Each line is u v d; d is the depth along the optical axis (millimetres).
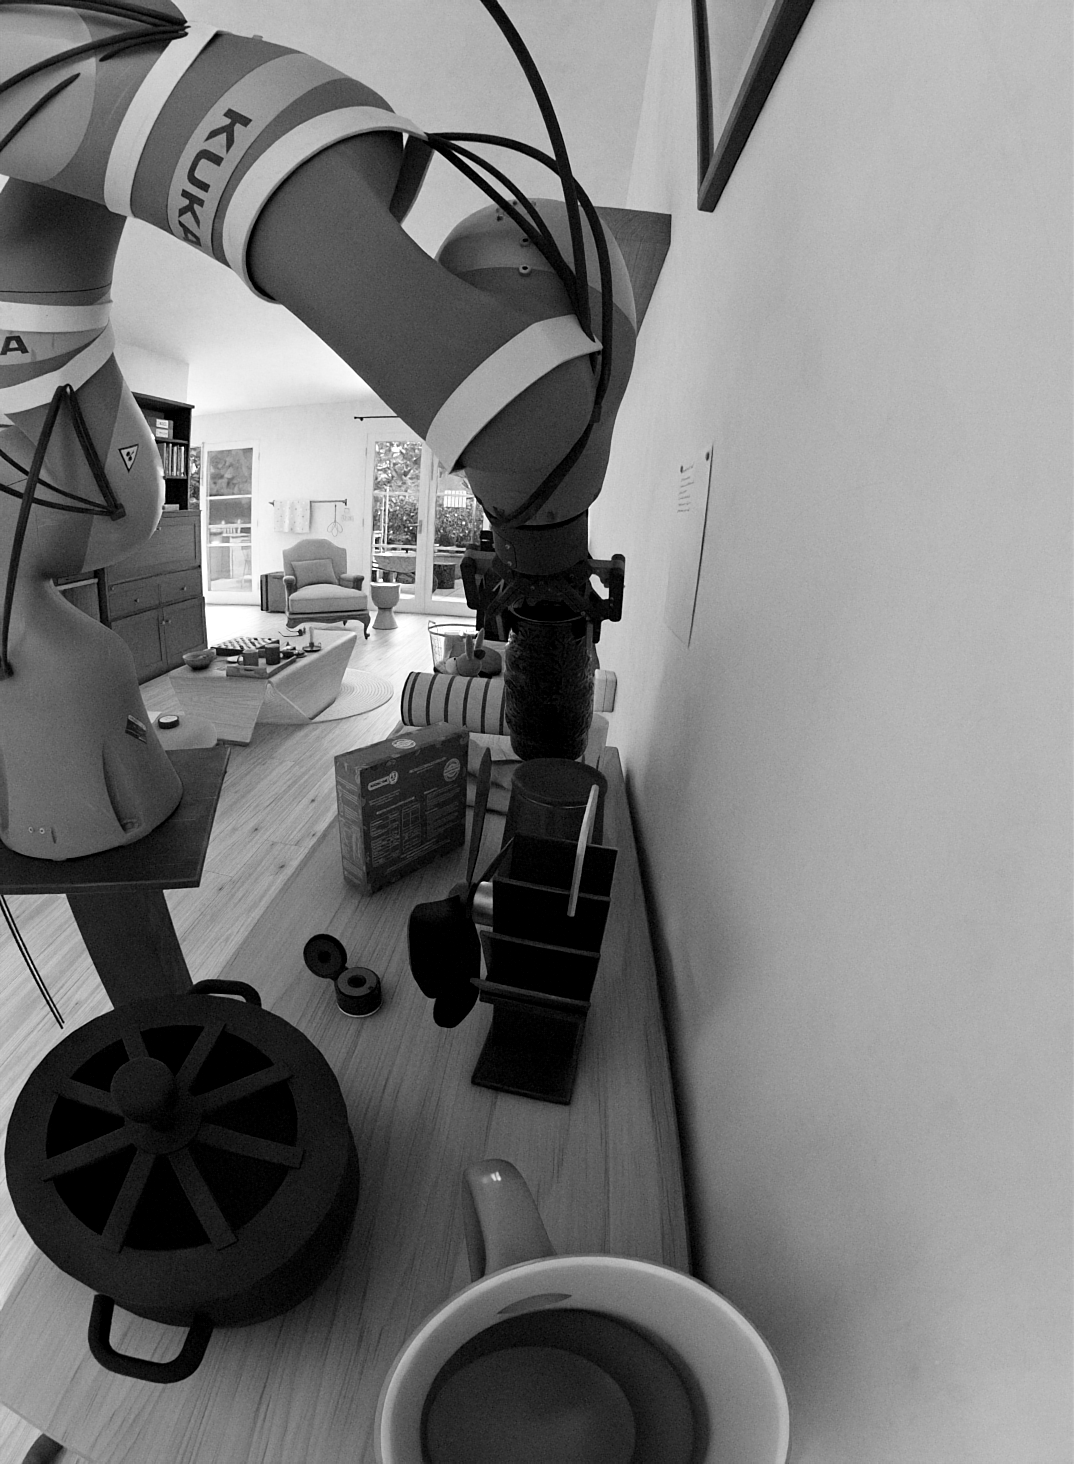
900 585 169
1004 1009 95
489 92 973
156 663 3507
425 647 4867
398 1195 232
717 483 430
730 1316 79
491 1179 133
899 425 162
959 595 135
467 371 226
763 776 295
